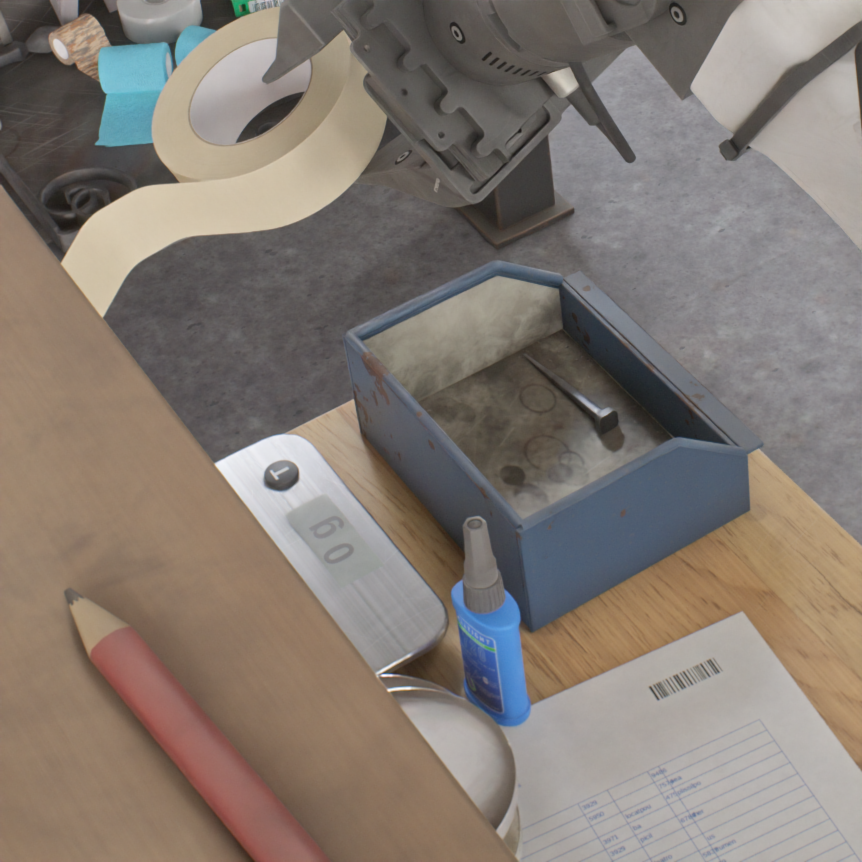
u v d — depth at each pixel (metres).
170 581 0.544
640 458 1.099
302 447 1.200
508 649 1.042
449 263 2.717
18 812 0.496
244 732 0.508
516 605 1.043
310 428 1.236
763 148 0.673
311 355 2.612
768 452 2.432
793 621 1.105
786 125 0.659
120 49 2.664
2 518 0.565
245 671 0.521
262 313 2.676
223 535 0.555
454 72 0.815
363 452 1.219
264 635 0.529
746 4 0.643
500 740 1.001
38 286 0.634
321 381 2.577
